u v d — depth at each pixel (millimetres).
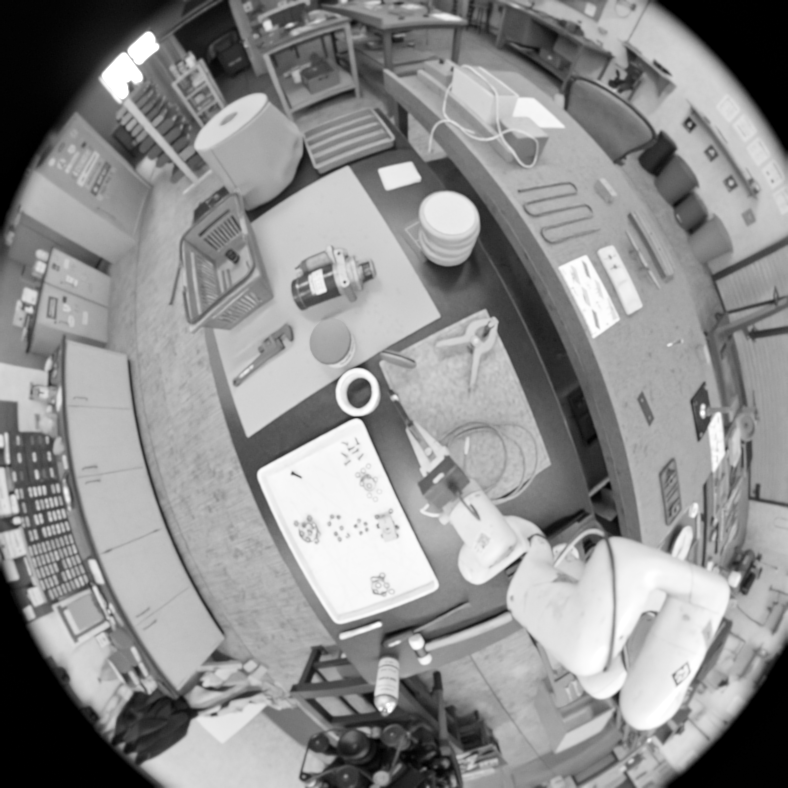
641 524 459
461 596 607
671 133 995
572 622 167
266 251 661
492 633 598
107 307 1498
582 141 593
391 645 565
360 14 665
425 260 657
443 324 649
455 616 603
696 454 525
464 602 606
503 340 646
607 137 851
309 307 620
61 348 633
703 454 525
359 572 609
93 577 546
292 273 655
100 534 698
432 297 653
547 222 564
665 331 548
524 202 568
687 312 553
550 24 813
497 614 602
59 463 552
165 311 1484
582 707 961
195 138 1637
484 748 844
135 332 1479
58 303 726
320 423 635
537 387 639
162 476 1409
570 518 618
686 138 845
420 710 914
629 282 548
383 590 605
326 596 602
